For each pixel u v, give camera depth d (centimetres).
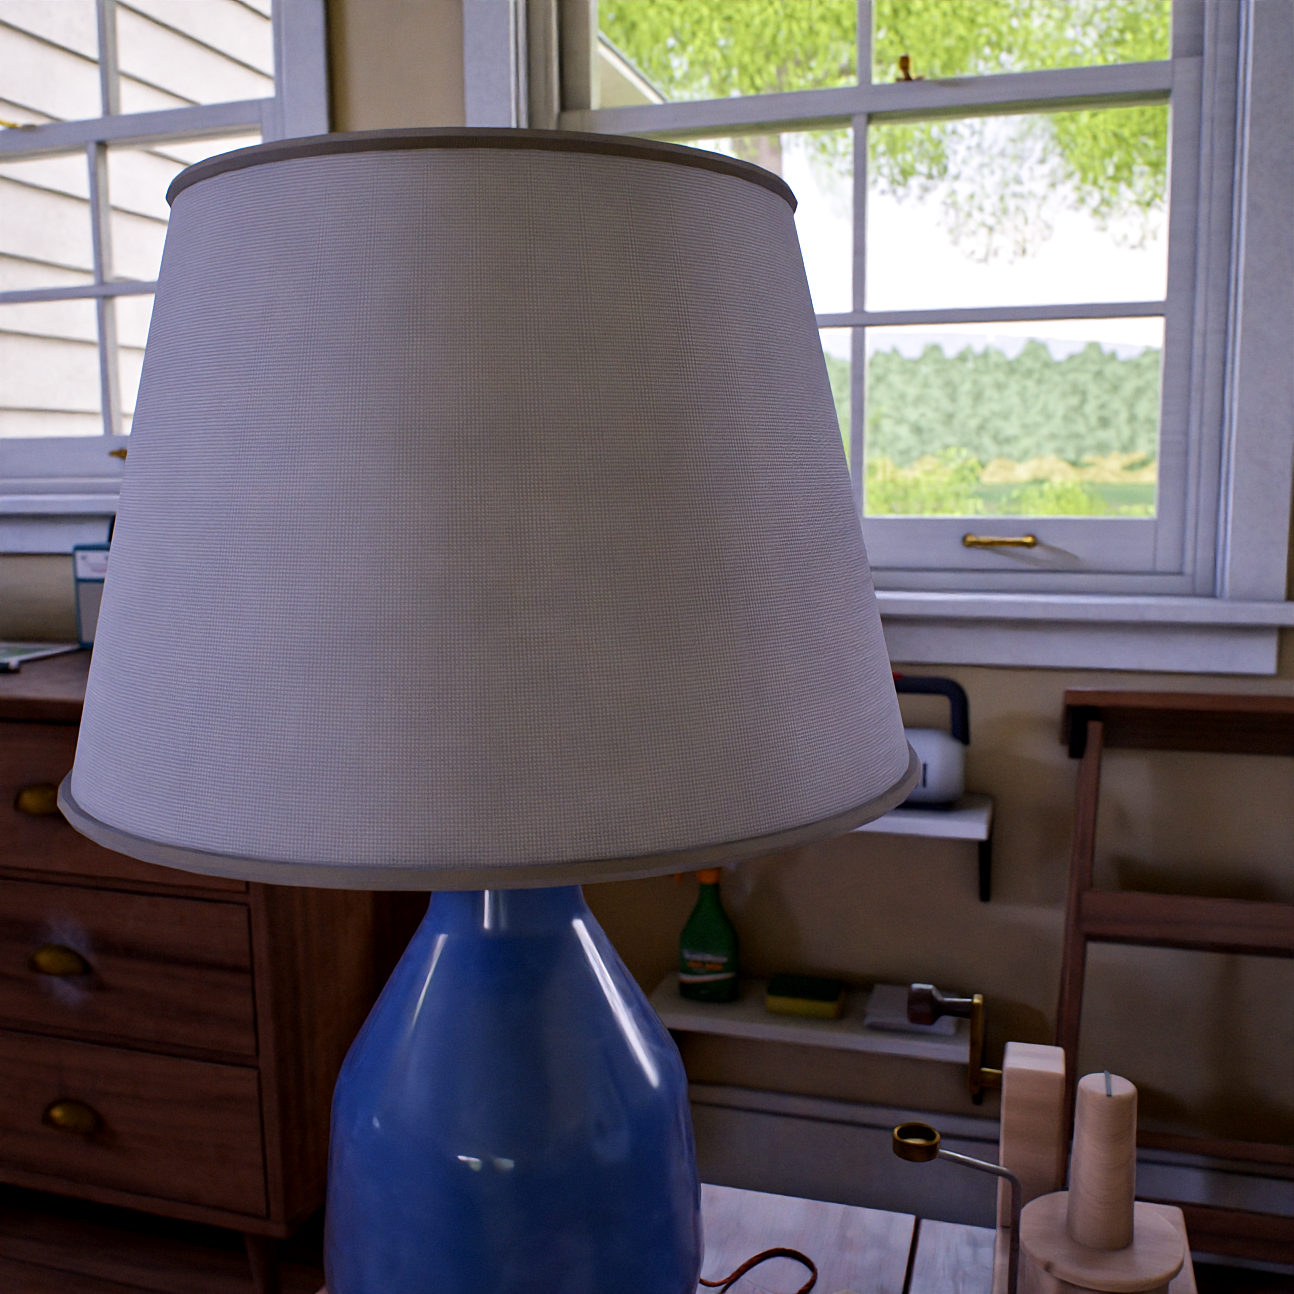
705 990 172.0
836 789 38.4
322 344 34.9
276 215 35.8
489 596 34.0
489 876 33.1
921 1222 73.8
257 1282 156.6
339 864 33.6
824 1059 179.3
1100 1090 61.1
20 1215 179.4
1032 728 164.8
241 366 35.9
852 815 38.3
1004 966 170.1
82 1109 153.8
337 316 34.9
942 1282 68.1
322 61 178.5
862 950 175.5
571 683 34.2
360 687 33.9
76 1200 183.3
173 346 38.2
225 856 34.4
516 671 33.9
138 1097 152.1
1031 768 165.5
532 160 35.1
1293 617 149.8
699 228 37.3
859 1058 177.8
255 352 35.7
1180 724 149.5
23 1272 166.2
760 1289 67.8
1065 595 161.4
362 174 35.0
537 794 33.8
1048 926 167.7
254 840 34.3
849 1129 178.0
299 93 180.1
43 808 147.1
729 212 38.2
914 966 173.7
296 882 33.6
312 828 33.9
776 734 36.8
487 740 33.7
